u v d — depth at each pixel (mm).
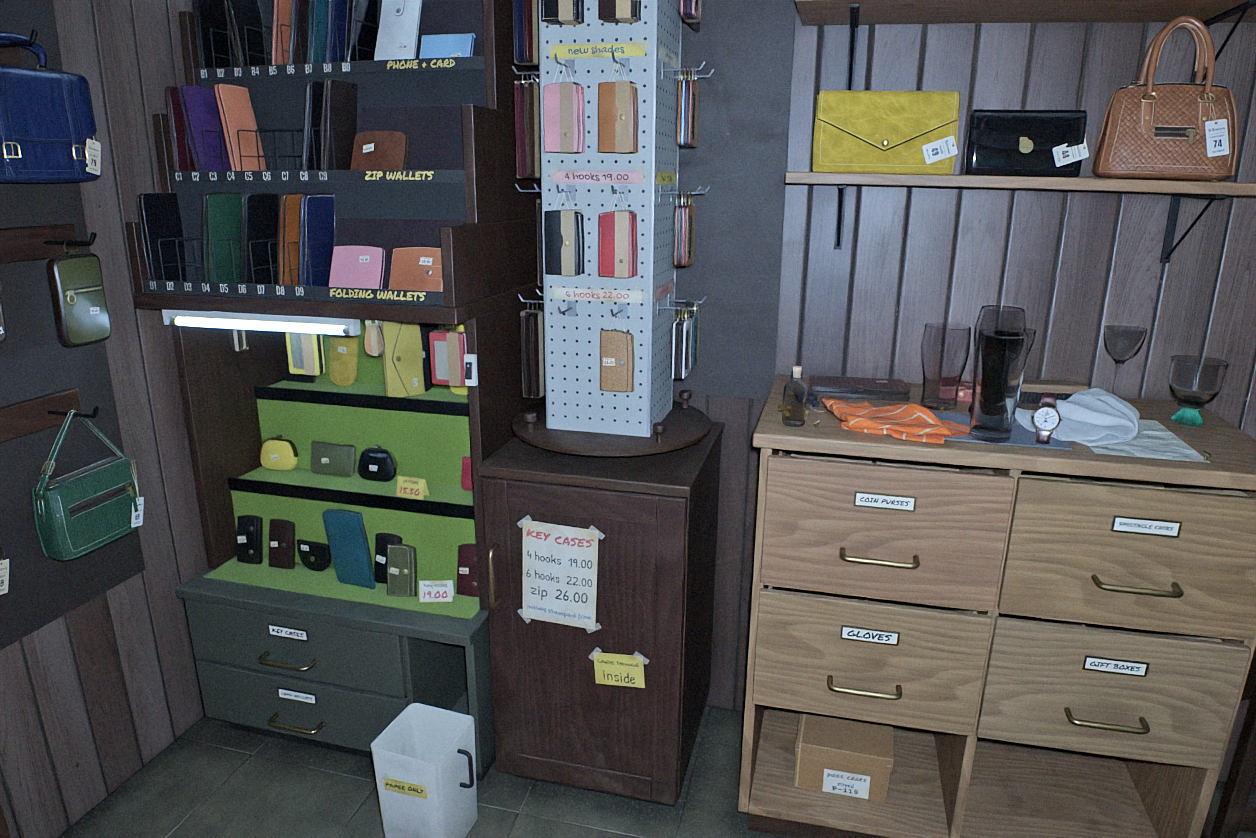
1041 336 1611
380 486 1850
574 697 1623
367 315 1470
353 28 1562
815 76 1582
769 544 1398
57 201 1475
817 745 1591
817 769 1607
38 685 1516
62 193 1483
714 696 2030
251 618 1730
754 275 1714
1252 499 1187
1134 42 1432
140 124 1645
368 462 1866
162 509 1792
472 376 1533
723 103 1634
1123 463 1211
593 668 1592
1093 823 1529
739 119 1635
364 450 1878
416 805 1515
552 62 1392
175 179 1622
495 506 1538
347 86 1542
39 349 1466
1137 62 1440
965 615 1350
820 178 1417
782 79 1594
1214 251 1493
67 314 1420
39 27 1403
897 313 1670
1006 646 1344
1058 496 1256
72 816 1606
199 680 1825
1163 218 1500
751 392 1786
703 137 1662
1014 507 1283
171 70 1708
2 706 1445
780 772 1672
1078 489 1245
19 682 1476
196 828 1618
